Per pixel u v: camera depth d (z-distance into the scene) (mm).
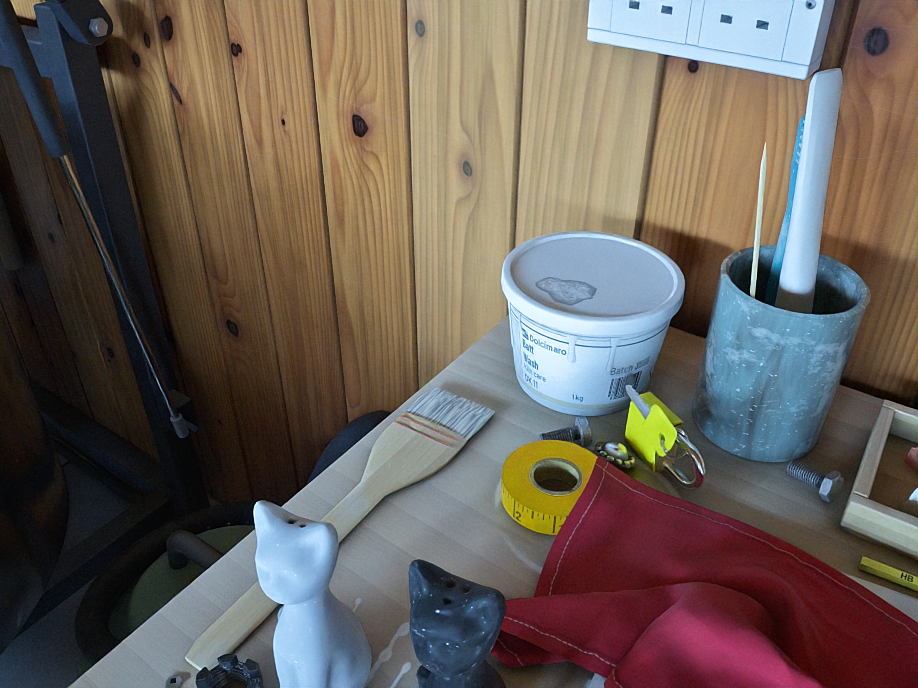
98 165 876
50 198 1151
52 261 1251
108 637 727
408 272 782
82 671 797
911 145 469
